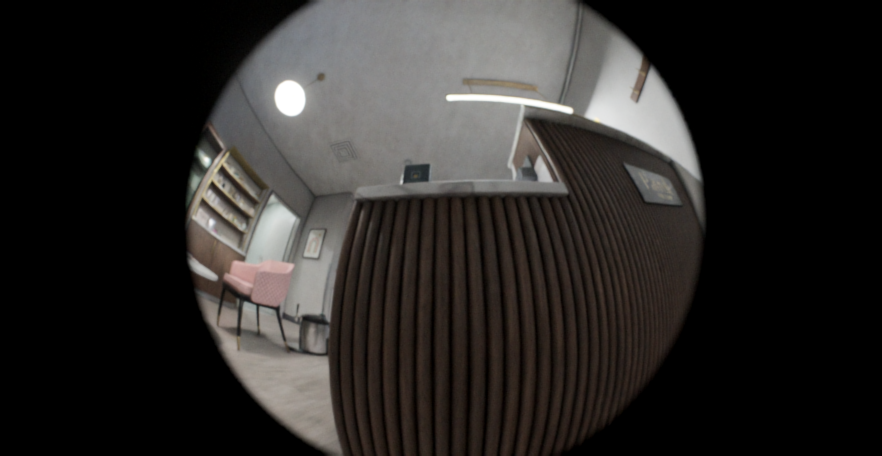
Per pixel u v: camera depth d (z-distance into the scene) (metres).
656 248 0.232
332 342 0.207
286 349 0.762
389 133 2.217
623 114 0.748
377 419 0.141
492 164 2.744
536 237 0.287
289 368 0.535
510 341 0.206
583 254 0.257
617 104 0.770
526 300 0.233
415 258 0.281
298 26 0.550
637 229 0.266
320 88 1.427
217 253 0.786
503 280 0.255
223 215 0.973
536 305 0.231
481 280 0.256
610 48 0.487
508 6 0.716
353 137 2.203
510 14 0.802
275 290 0.829
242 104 0.951
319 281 2.387
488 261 0.269
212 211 0.843
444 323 0.226
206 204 0.715
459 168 2.842
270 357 0.523
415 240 0.295
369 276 0.269
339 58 1.159
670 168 0.410
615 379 0.126
